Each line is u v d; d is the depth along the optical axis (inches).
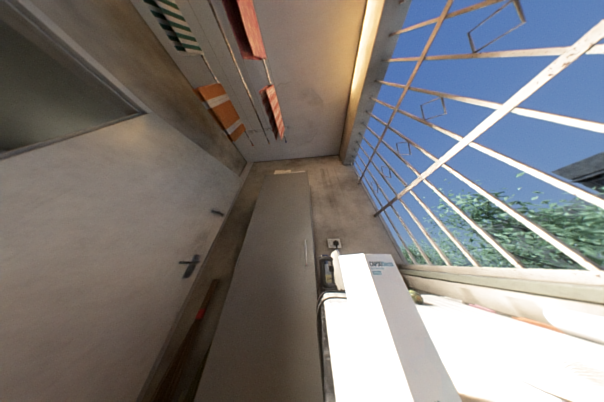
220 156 57.02
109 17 27.13
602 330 7.71
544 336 8.47
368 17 30.87
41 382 14.43
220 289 34.18
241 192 61.31
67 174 19.03
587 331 8.13
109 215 21.56
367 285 5.43
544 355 5.59
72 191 19.05
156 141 30.43
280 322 21.08
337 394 4.86
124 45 29.04
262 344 19.61
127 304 20.96
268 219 35.90
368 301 5.30
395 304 4.68
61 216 17.83
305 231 32.05
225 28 34.62
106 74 25.55
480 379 5.03
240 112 54.11
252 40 23.67
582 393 4.57
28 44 37.09
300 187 43.78
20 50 38.14
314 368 17.53
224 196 44.95
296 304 22.44
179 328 29.64
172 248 28.11
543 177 11.52
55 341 15.57
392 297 4.82
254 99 49.78
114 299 19.98
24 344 14.16
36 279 15.48
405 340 4.06
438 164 20.57
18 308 14.32
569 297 9.70
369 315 5.18
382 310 4.53
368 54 32.52
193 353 26.66
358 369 5.86
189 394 21.17
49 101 50.25
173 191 31.04
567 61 9.90
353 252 36.88
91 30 24.56
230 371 18.16
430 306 14.15
